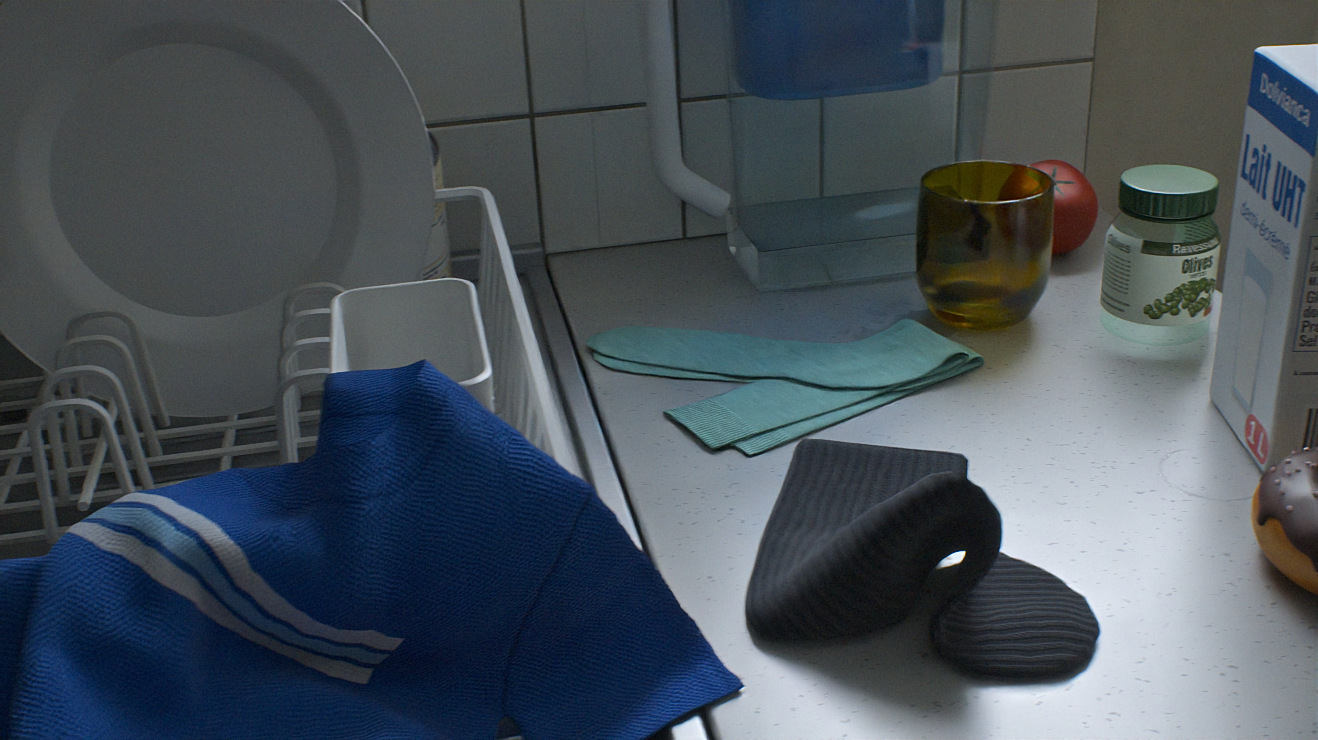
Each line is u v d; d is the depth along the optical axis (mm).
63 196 770
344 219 796
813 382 812
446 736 557
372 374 558
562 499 546
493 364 805
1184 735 551
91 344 731
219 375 800
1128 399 792
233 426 791
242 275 800
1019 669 583
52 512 688
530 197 1004
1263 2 1055
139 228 782
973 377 825
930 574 653
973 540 622
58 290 773
